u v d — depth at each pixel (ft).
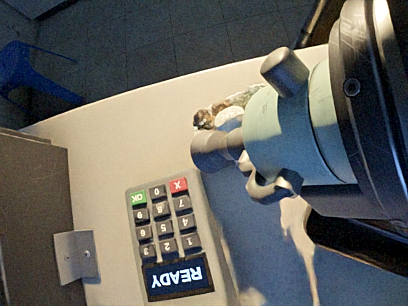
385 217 0.252
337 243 0.675
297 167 0.237
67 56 5.009
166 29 4.454
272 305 0.724
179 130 0.893
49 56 5.183
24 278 0.644
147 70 4.402
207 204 0.774
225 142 0.397
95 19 4.986
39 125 1.076
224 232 0.801
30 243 0.710
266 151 0.259
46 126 1.062
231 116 0.665
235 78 0.873
